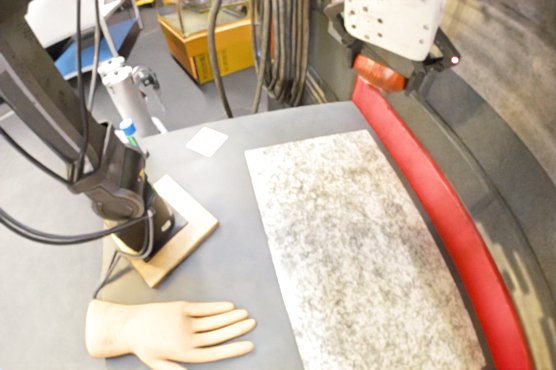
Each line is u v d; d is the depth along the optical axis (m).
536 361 0.166
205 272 0.341
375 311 0.305
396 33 0.197
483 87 0.240
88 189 0.197
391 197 0.412
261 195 0.413
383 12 0.184
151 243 0.300
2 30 0.080
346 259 0.350
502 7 0.165
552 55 0.130
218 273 0.341
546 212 0.181
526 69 0.170
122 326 0.253
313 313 0.307
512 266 0.235
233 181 0.434
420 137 0.394
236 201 0.410
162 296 0.318
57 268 1.132
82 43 2.411
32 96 0.124
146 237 0.298
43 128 0.149
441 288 0.316
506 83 0.204
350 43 0.268
